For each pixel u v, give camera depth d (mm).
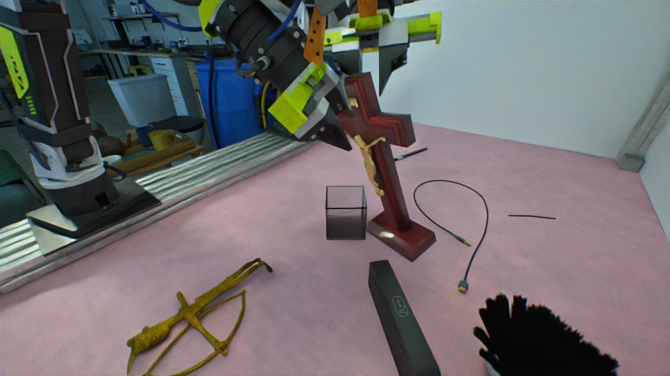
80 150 458
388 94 1125
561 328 294
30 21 326
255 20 265
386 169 338
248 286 418
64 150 436
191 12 3410
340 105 367
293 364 320
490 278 421
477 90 915
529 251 469
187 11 3448
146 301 399
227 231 533
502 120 907
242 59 302
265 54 278
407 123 269
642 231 507
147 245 503
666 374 302
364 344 338
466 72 912
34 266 437
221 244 501
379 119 290
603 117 751
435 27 339
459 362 318
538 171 720
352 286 414
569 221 537
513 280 417
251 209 597
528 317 296
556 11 719
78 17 5290
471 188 646
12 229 496
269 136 890
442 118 1029
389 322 324
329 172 741
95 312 385
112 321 372
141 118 2177
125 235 525
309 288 412
